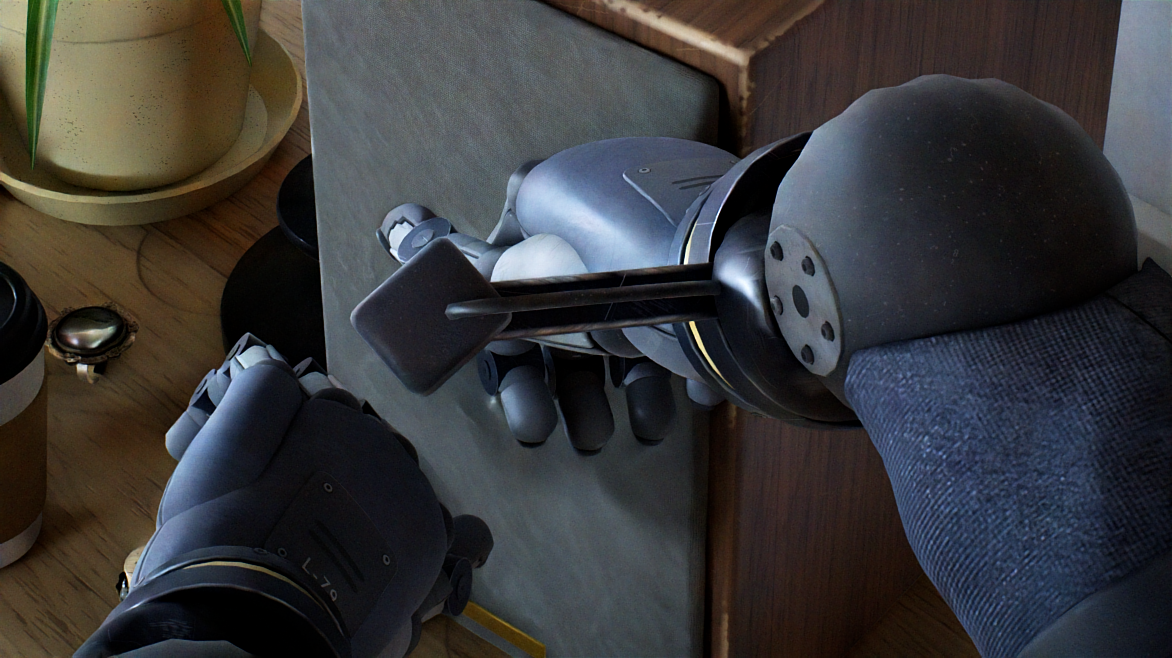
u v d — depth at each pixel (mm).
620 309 583
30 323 950
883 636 966
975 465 513
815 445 871
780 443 850
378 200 872
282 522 704
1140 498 497
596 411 759
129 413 1063
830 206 544
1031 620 502
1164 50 1059
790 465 861
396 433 773
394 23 827
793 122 781
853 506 912
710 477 841
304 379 800
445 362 552
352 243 892
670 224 659
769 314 571
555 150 805
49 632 971
